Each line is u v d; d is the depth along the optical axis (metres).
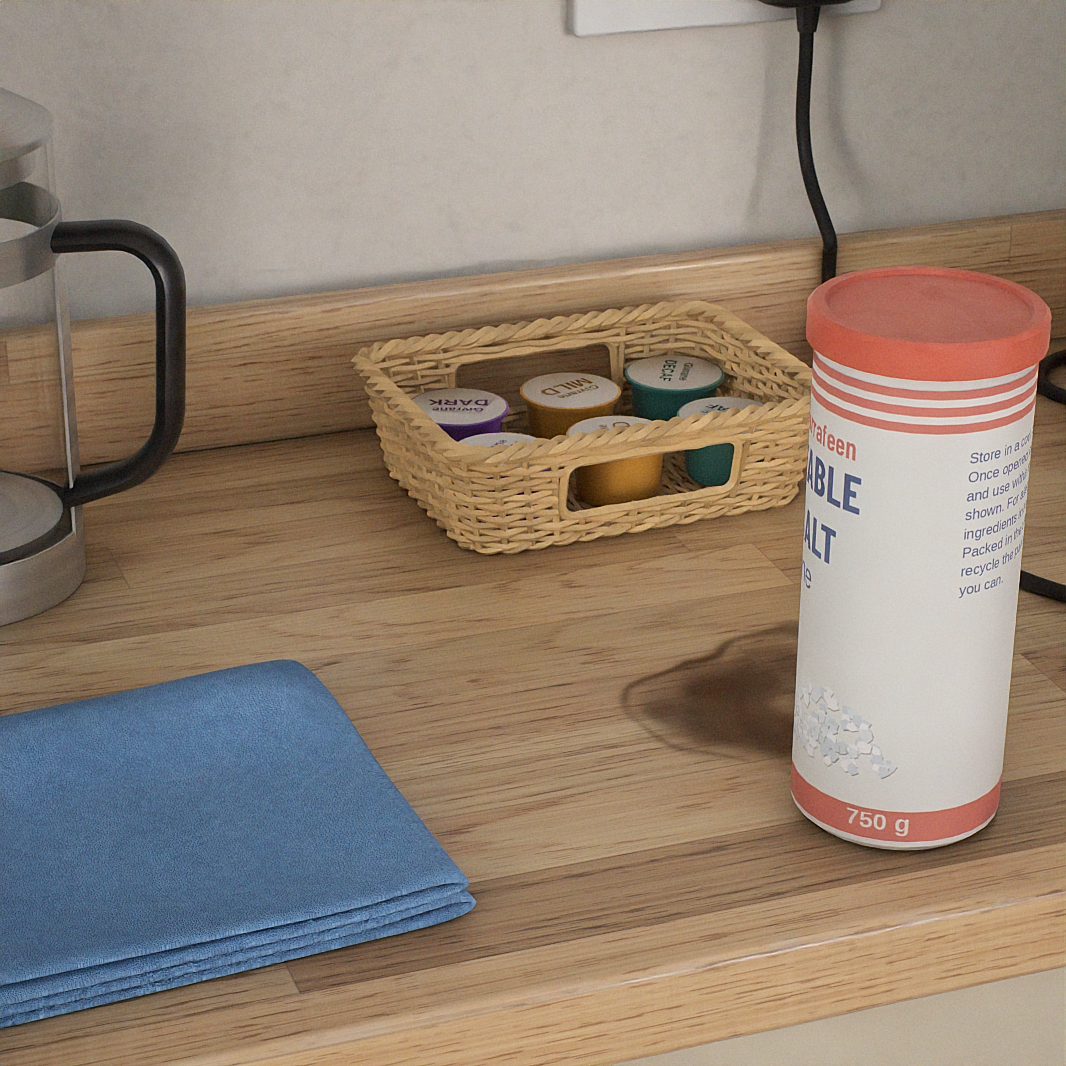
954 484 0.780
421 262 1.163
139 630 0.974
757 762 0.888
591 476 1.058
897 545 0.789
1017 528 0.804
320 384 1.134
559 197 1.174
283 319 1.116
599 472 1.055
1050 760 0.890
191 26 1.086
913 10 1.199
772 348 1.105
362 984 0.768
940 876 0.823
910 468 0.778
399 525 1.060
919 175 1.233
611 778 0.877
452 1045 0.761
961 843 0.841
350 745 0.862
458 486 1.019
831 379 0.785
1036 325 0.775
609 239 1.191
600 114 1.165
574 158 1.169
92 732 0.860
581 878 0.821
